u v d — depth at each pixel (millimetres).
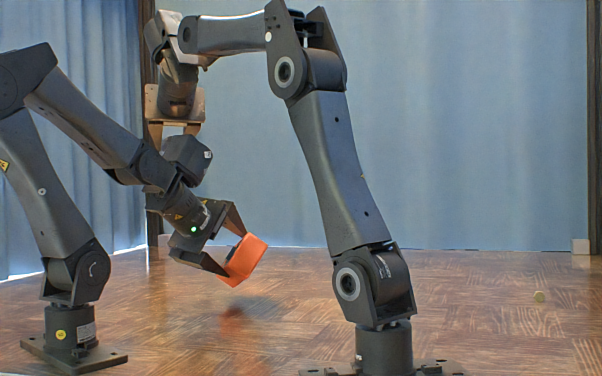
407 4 1700
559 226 1597
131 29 1925
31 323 992
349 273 662
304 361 762
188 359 783
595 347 785
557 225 1598
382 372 652
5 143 714
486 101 1643
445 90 1671
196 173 975
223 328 928
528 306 1012
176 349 827
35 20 1514
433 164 1682
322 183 703
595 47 1503
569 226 1592
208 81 1900
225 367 747
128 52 1903
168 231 1969
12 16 1442
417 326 909
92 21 1729
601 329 866
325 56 735
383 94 1731
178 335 896
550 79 1582
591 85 1503
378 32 1725
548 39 1578
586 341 811
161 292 1211
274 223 1862
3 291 1267
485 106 1645
